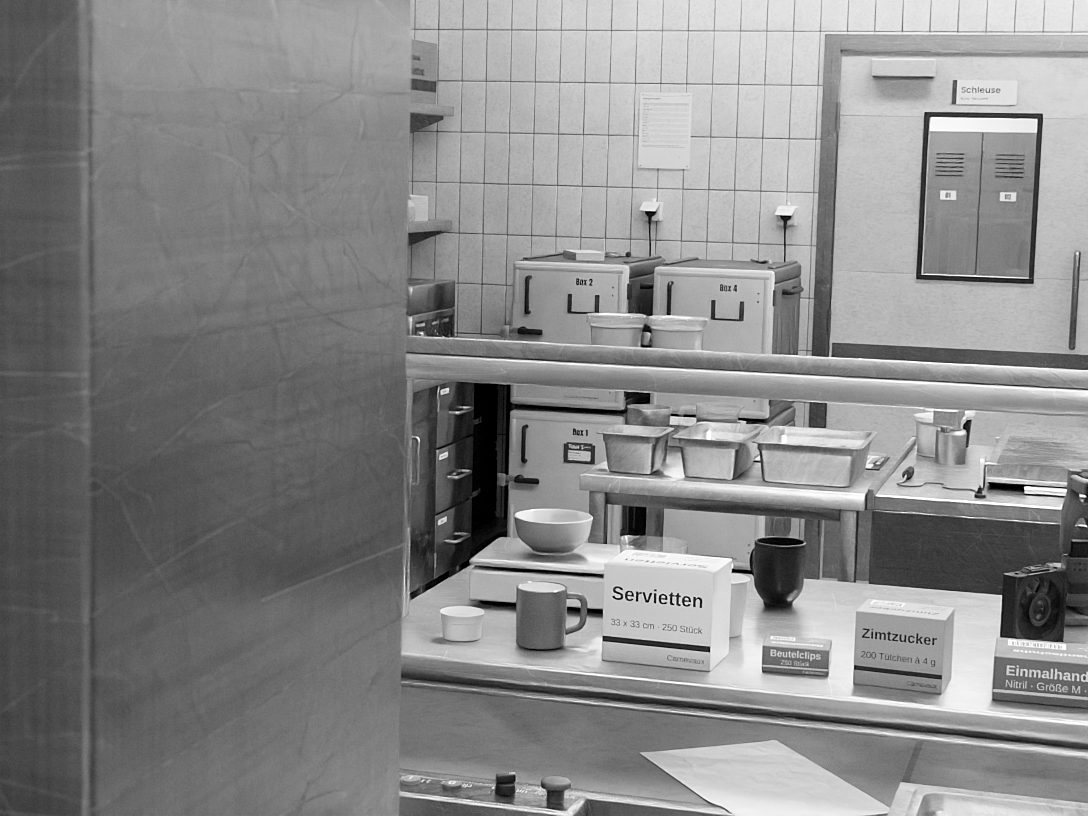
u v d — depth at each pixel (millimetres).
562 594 3054
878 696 2838
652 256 7737
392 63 484
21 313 353
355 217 467
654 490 4741
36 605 359
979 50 7473
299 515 445
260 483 424
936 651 2853
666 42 7814
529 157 8026
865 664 2892
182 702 394
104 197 352
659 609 2964
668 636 2964
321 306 450
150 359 372
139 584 373
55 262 350
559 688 2948
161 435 378
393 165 488
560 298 7329
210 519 401
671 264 7336
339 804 479
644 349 2862
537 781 2539
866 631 2886
